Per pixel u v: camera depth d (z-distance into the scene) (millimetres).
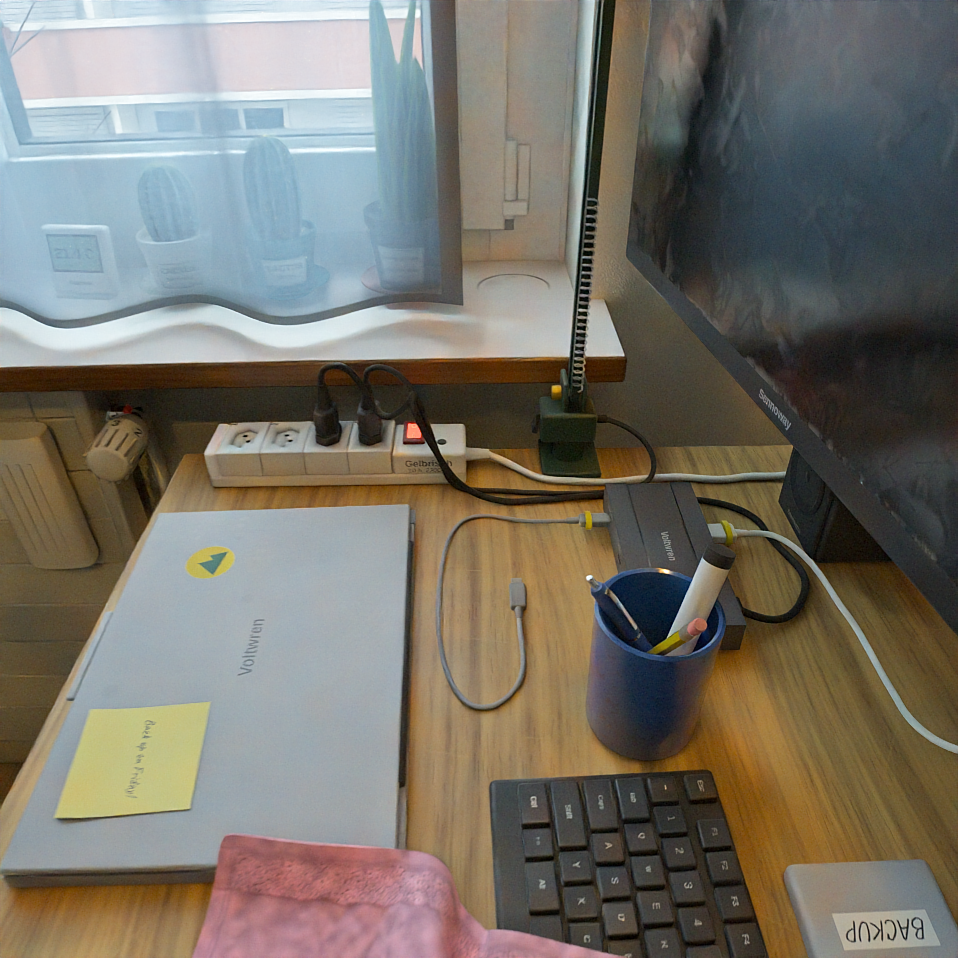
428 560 632
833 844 431
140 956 386
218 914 396
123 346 751
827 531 598
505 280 878
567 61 799
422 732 497
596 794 437
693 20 464
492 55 779
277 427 727
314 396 901
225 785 445
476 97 803
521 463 745
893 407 318
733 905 384
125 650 530
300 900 400
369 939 386
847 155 331
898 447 318
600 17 498
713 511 681
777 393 413
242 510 658
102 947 389
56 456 834
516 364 723
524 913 389
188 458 758
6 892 412
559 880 402
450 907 389
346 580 586
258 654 526
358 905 398
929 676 527
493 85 796
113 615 557
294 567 598
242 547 618
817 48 343
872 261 322
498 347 738
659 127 535
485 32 767
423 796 460
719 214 458
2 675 1081
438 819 448
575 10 765
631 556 592
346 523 642
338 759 459
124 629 546
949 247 277
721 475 725
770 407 422
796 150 370
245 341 756
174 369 722
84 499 893
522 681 530
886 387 322
